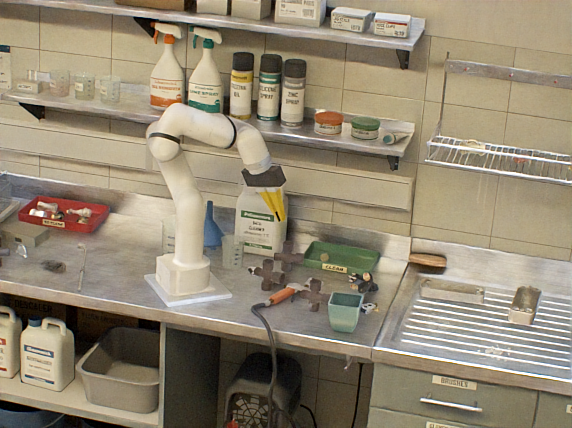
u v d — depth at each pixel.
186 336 3.809
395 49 3.729
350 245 3.974
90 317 4.135
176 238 3.580
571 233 3.795
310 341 3.438
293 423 3.737
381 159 3.864
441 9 3.658
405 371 3.422
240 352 4.232
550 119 3.687
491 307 3.692
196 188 3.602
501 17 3.622
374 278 3.811
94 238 3.947
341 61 3.784
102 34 3.946
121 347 4.052
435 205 3.873
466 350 3.424
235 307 3.566
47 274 3.680
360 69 3.778
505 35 3.637
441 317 3.605
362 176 3.866
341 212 3.960
